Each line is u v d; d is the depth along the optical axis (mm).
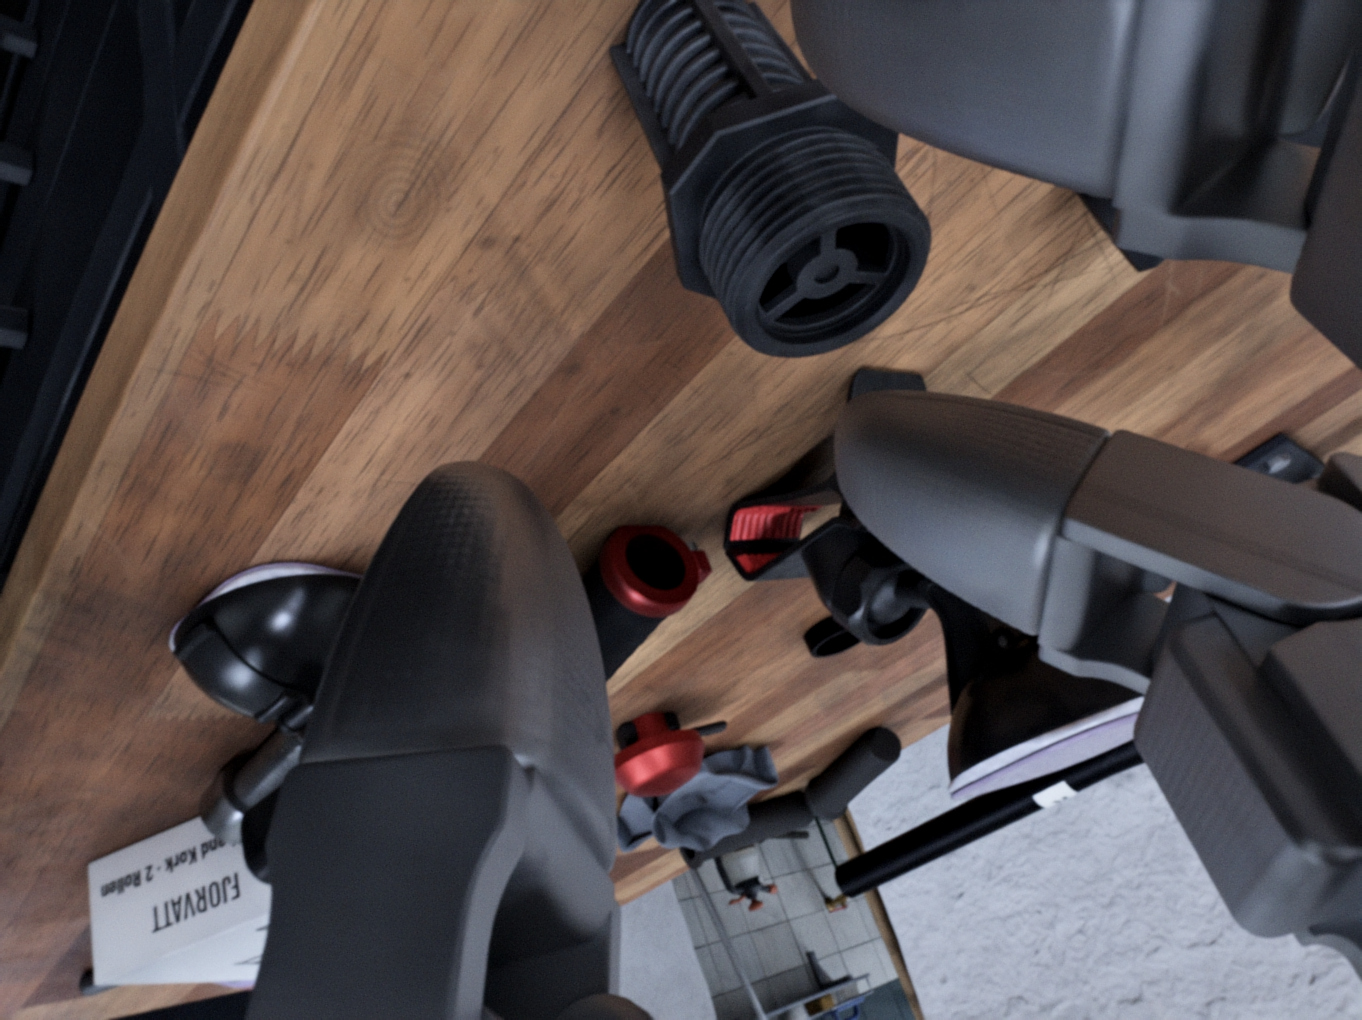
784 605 445
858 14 69
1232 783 79
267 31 163
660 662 453
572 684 63
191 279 184
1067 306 305
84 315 392
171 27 349
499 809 50
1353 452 556
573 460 283
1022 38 61
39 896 439
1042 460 98
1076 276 291
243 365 207
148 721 330
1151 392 383
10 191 627
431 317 215
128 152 373
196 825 417
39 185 535
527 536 70
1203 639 84
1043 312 303
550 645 63
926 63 67
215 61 298
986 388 333
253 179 171
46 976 557
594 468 291
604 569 318
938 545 106
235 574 273
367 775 53
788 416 304
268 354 207
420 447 253
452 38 161
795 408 301
